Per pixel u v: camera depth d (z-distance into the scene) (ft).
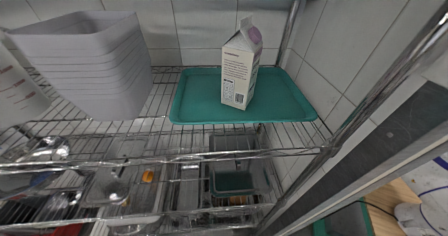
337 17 1.183
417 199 2.592
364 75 0.991
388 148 0.865
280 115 1.245
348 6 1.086
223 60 1.067
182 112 1.241
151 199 3.387
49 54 0.744
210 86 1.538
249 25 1.000
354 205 3.984
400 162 0.912
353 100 1.074
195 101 1.352
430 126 0.695
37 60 0.755
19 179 1.964
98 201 1.847
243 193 1.948
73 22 1.058
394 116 0.831
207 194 3.943
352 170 1.096
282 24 1.680
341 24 1.149
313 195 1.540
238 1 1.504
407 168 0.988
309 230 4.230
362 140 1.014
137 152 2.363
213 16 1.575
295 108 1.316
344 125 0.951
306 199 1.661
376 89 0.759
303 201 1.719
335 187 1.255
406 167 0.975
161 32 1.638
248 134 2.685
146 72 1.282
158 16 1.536
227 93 1.237
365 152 0.997
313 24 1.457
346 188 1.172
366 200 2.559
